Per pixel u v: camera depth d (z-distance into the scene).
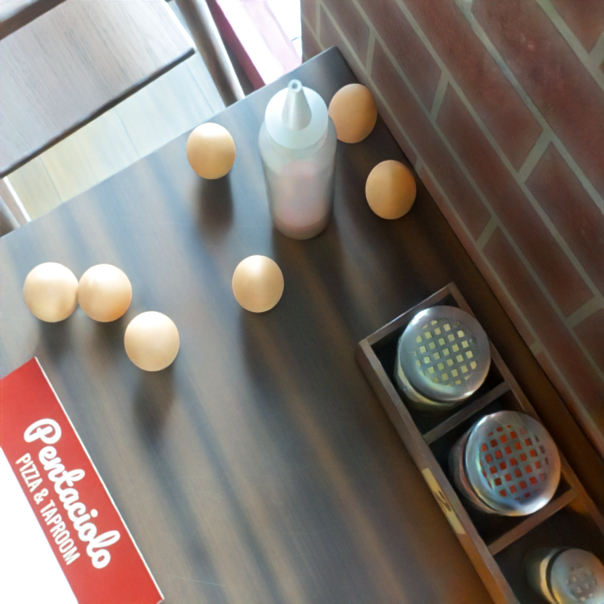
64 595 0.563
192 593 0.564
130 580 0.564
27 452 0.591
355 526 0.574
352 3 0.709
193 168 0.625
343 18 0.751
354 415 0.597
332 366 0.608
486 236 0.679
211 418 0.598
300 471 0.586
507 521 0.560
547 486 0.488
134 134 1.501
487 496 0.487
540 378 0.603
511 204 0.600
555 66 0.456
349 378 0.605
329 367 0.608
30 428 0.596
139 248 0.639
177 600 0.563
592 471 0.583
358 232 0.639
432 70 0.616
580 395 0.660
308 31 0.880
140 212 0.648
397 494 0.580
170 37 0.980
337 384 0.604
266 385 0.605
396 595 0.561
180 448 0.593
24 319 0.623
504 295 0.709
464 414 0.542
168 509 0.580
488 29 0.506
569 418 0.594
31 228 0.645
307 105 0.483
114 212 0.648
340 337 0.615
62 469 0.587
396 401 0.545
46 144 0.944
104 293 0.572
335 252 0.635
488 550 0.517
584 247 0.528
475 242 0.711
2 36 0.733
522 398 0.544
